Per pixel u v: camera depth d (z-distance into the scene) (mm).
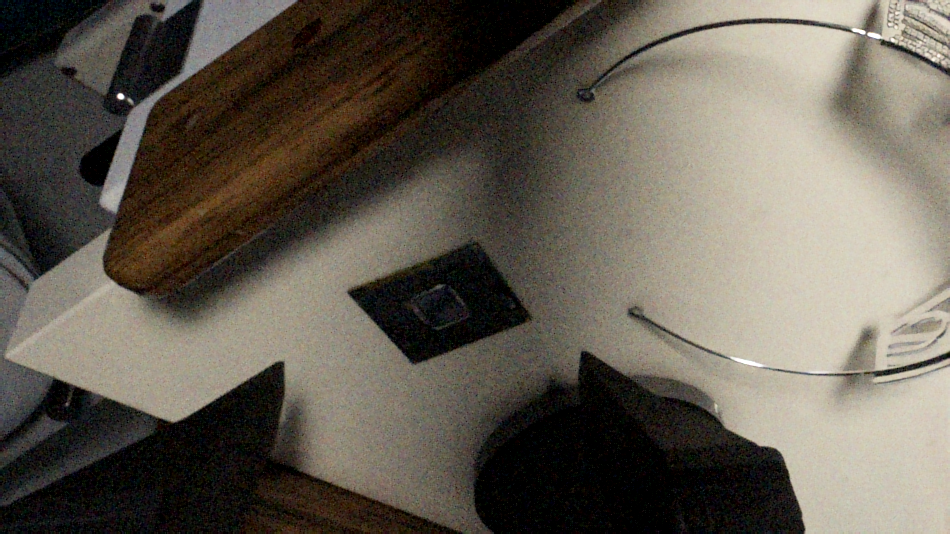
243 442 217
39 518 166
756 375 366
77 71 636
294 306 274
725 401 370
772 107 287
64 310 253
